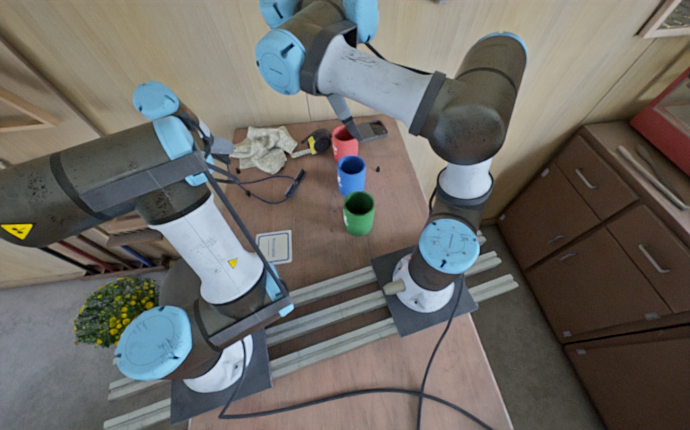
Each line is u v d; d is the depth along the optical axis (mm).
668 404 934
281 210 732
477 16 732
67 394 1380
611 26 808
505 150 1233
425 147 1143
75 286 1702
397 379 508
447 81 250
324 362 526
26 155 885
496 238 1840
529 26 774
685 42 889
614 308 1078
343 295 599
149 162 240
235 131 920
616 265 1050
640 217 948
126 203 249
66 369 1444
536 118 1089
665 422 950
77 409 1344
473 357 527
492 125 232
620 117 1152
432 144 277
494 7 719
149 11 625
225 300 337
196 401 465
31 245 233
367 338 521
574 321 1274
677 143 969
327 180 789
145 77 747
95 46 669
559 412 1303
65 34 640
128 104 806
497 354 1447
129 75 737
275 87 300
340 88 285
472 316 1558
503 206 1701
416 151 1156
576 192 1181
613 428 1146
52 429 1301
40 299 1659
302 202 746
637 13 786
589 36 825
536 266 1499
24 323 1581
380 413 480
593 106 1076
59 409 1345
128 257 1554
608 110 1107
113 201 238
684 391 884
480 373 511
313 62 265
